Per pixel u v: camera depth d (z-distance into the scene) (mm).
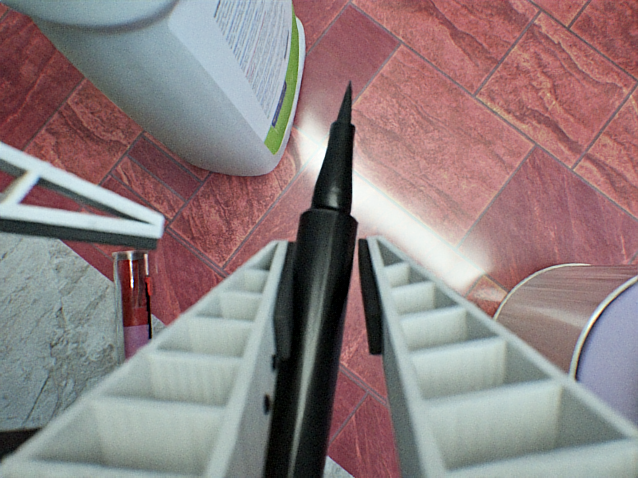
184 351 71
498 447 53
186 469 54
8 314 295
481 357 61
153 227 75
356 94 304
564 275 260
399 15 307
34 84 303
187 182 300
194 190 299
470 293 296
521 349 60
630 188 300
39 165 66
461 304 72
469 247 298
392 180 300
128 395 59
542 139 302
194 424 51
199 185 300
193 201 299
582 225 299
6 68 304
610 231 299
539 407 53
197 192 299
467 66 305
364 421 290
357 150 301
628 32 307
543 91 304
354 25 307
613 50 306
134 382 60
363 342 294
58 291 296
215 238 297
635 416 181
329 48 306
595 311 199
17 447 66
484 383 63
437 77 305
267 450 85
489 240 298
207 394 62
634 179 301
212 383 61
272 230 298
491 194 300
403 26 307
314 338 87
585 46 306
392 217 299
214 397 62
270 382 72
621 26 307
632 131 303
